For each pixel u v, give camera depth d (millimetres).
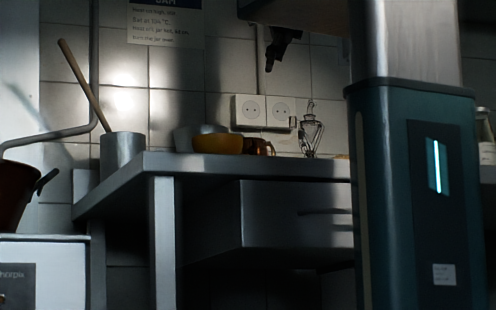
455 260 1705
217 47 2842
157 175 2032
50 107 2655
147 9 2791
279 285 2771
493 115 3100
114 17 2759
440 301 1673
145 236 2674
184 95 2783
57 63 2683
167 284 1996
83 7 2735
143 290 2646
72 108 2674
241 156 2064
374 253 1662
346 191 2140
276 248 2082
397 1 1764
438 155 1727
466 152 1764
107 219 2591
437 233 1696
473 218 1746
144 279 2652
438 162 1724
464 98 1785
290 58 2910
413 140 1705
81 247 2086
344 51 2953
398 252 1651
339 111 2930
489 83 3117
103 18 2748
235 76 2843
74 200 2607
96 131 2683
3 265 2025
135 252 2657
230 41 2858
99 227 2556
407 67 1749
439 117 1747
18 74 2641
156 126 2740
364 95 1715
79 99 2684
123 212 2488
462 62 3099
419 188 1693
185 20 2822
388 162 1677
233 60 2851
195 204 2331
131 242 2658
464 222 1730
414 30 1772
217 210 2190
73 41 2708
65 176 2634
